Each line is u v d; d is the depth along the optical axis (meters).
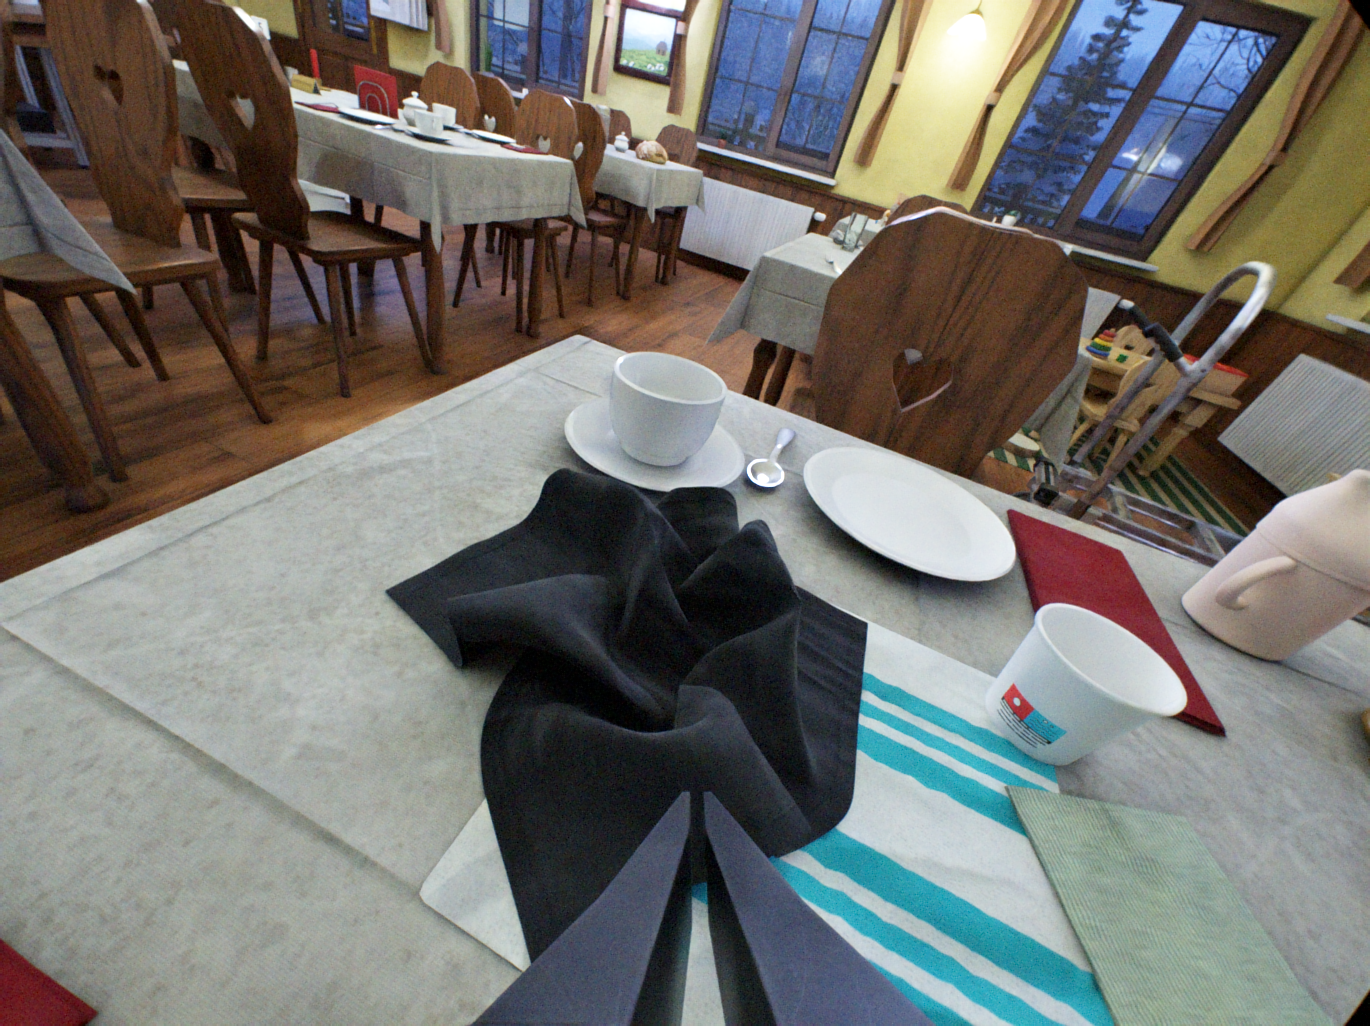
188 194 1.682
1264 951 0.221
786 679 0.234
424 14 4.532
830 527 0.410
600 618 0.260
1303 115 3.029
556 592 0.240
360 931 0.167
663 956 0.071
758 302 1.424
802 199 4.172
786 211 4.156
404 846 0.187
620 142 3.266
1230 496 2.899
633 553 0.296
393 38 4.790
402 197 1.674
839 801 0.233
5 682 0.203
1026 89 3.441
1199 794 0.282
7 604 0.227
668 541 0.296
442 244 1.811
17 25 2.232
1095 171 3.544
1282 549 0.366
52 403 1.069
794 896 0.075
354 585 0.271
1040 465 1.926
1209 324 3.640
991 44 3.405
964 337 0.725
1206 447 3.535
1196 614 0.410
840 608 0.336
